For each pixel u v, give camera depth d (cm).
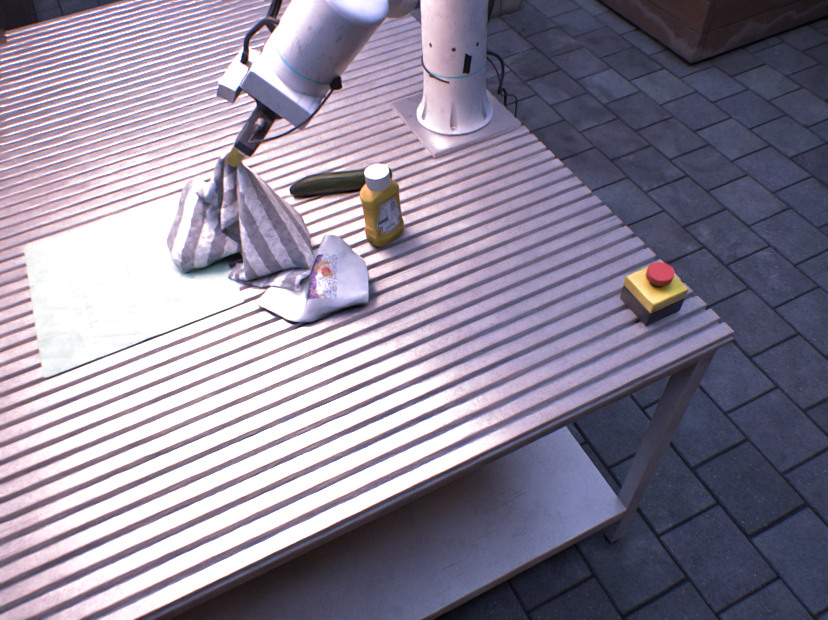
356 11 76.6
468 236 121.5
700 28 289.6
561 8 343.2
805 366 203.4
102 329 112.5
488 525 154.8
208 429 99.6
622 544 173.3
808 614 160.6
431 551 151.8
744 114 281.0
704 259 232.3
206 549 88.3
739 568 168.0
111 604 84.6
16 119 152.4
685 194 253.0
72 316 114.6
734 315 216.7
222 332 110.8
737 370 203.8
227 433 98.9
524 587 168.0
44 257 124.0
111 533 90.4
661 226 243.3
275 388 104.8
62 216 130.9
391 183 113.3
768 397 197.5
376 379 104.2
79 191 135.4
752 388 199.7
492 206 126.8
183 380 105.3
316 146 140.2
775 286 223.3
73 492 95.7
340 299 109.8
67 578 87.4
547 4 346.5
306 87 86.1
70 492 95.4
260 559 87.2
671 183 257.2
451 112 135.3
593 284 113.4
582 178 261.7
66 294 117.9
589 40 323.1
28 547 89.8
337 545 153.8
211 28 173.2
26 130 150.1
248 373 105.4
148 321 112.7
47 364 108.6
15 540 90.5
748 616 161.0
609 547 173.0
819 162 259.9
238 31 171.6
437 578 148.0
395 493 91.7
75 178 138.0
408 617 143.3
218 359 108.5
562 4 345.7
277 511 91.0
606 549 172.7
